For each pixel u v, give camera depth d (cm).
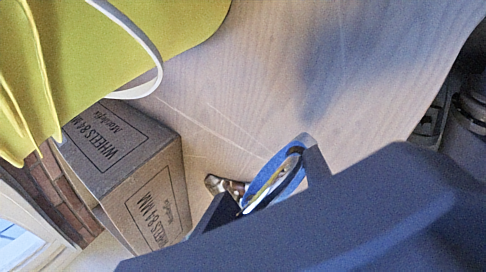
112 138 32.2
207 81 25.7
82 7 8.0
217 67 23.9
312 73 18.9
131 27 9.2
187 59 25.6
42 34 6.6
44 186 54.8
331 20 15.7
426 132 66.6
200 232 8.6
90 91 11.8
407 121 16.2
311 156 9.8
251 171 29.9
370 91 16.9
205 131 30.7
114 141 31.9
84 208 78.1
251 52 20.9
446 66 12.2
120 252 91.1
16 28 5.6
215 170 34.4
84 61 9.7
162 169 33.8
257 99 23.4
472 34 44.9
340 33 15.9
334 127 20.4
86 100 12.2
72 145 30.0
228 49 22.0
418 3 11.3
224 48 22.2
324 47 17.1
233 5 19.2
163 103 32.6
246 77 22.7
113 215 27.4
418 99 14.9
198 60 24.8
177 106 31.1
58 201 62.9
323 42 17.0
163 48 15.5
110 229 49.1
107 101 38.8
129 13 10.7
